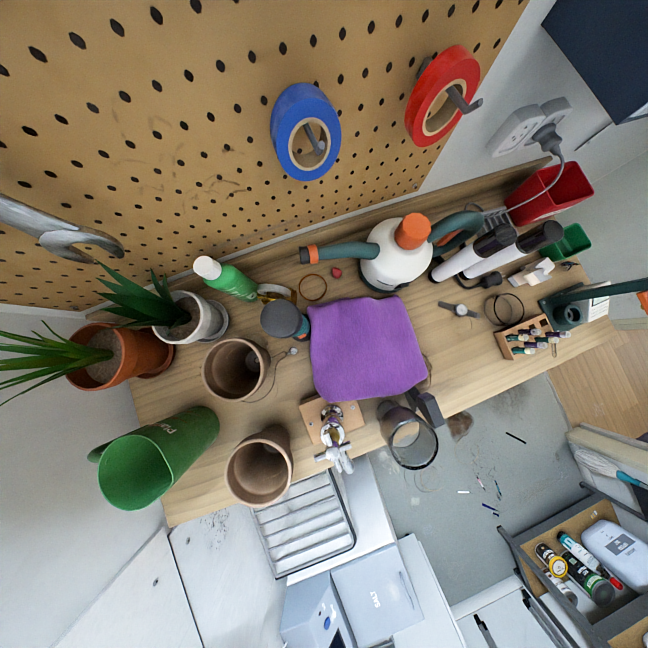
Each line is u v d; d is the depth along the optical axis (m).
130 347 0.285
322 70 0.134
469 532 1.121
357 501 0.783
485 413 1.214
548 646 0.816
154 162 0.151
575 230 0.396
